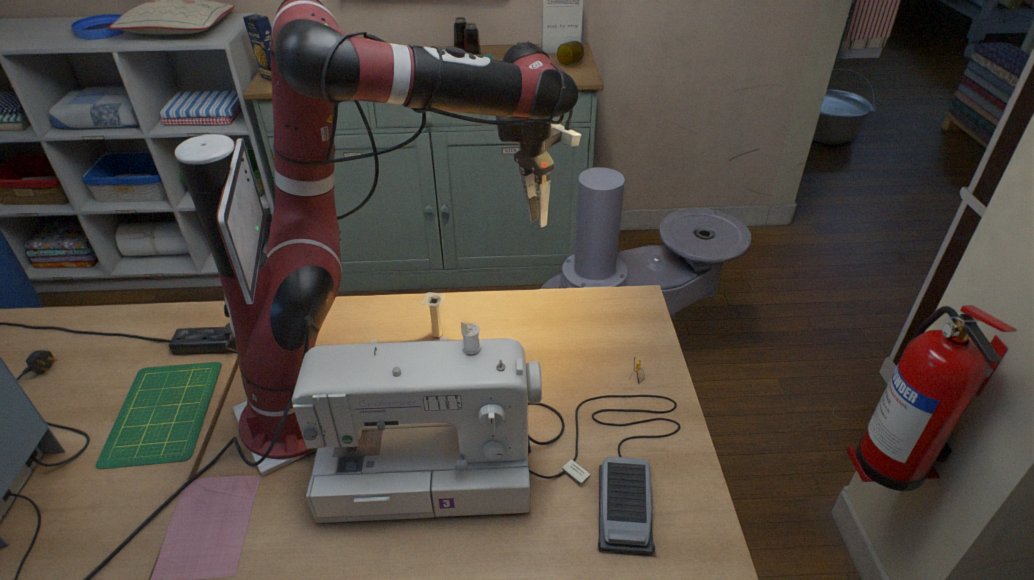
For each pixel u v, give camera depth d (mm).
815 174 3622
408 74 998
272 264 1162
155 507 1225
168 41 2287
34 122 2396
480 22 2599
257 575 1122
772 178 3097
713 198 3150
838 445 2224
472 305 1660
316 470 1180
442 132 2440
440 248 2759
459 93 1041
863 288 2863
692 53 2715
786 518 2017
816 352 2565
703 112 2877
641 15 2612
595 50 2689
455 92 1037
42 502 1235
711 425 2294
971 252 1408
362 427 1173
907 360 1363
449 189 2588
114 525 1197
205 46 2259
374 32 2604
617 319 1615
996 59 3609
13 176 2741
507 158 2524
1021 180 1268
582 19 2611
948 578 1531
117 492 1250
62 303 2831
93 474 1282
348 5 2538
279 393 1226
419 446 1218
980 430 1401
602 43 2672
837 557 1919
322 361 1109
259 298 1133
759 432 2269
